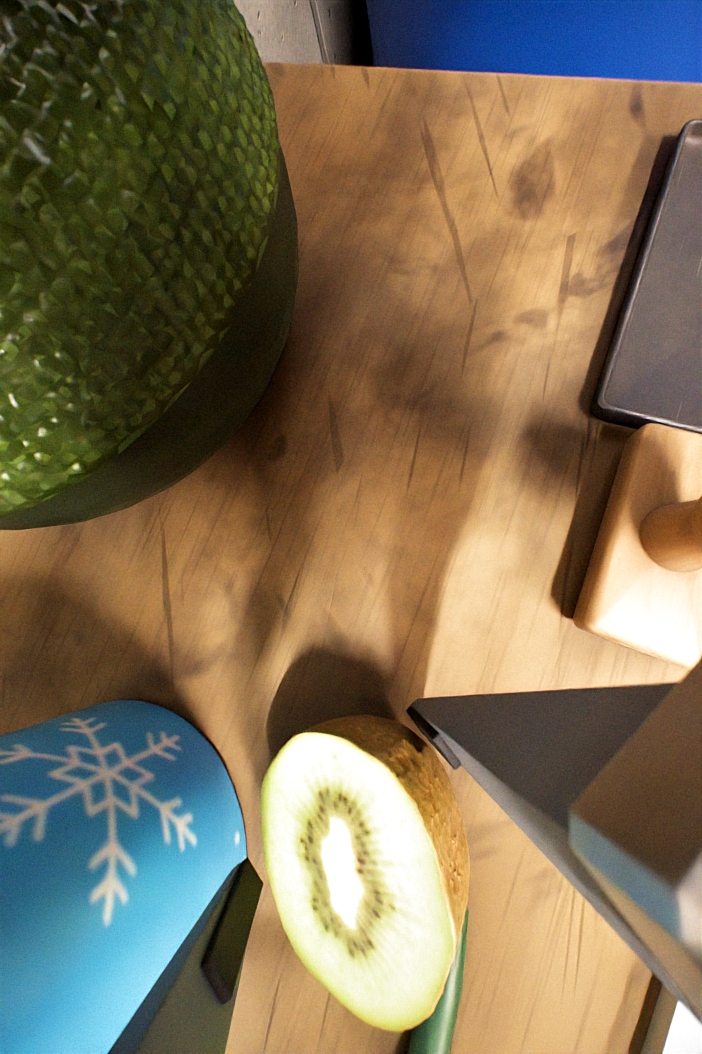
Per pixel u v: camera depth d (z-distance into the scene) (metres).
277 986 0.115
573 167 0.147
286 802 0.097
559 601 0.120
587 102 0.151
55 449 0.079
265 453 0.149
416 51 0.295
